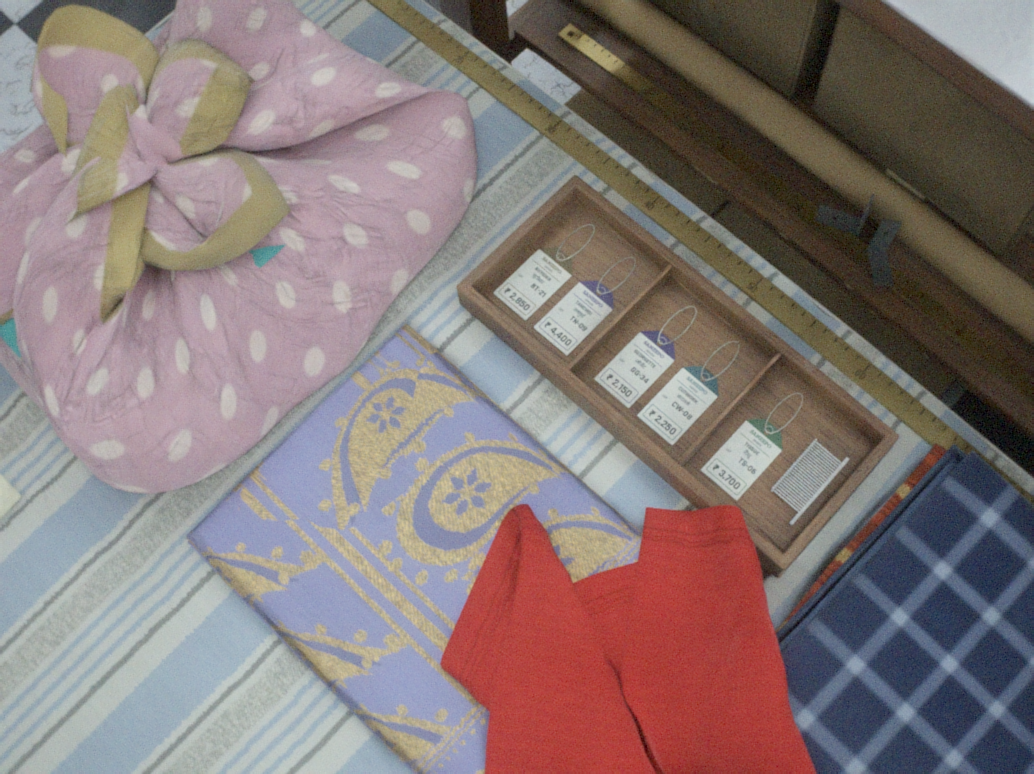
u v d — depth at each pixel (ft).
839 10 3.634
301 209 2.670
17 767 2.603
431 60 3.236
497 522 2.736
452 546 2.717
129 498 2.822
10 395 2.932
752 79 4.047
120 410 2.504
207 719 2.631
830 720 2.409
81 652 2.692
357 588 2.689
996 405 3.742
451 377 2.866
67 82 2.780
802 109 4.145
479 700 2.564
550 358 2.809
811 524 2.647
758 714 2.379
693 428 2.806
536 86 3.212
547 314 2.919
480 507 2.749
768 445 2.783
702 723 2.449
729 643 2.510
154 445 2.559
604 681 2.558
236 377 2.707
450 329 2.950
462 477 2.776
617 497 2.792
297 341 2.776
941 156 3.762
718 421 2.751
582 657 2.577
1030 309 3.710
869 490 2.768
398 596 2.680
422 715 2.587
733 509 2.643
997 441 4.362
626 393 2.840
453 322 2.956
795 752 2.339
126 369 2.515
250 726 2.623
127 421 2.513
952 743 2.387
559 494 2.760
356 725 2.619
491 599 2.663
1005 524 2.545
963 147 3.646
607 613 2.646
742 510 2.732
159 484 2.624
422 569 2.700
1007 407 3.729
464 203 2.875
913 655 2.458
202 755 2.602
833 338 2.888
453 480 2.773
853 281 3.903
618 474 2.805
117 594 2.739
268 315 2.702
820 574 2.716
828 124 4.120
